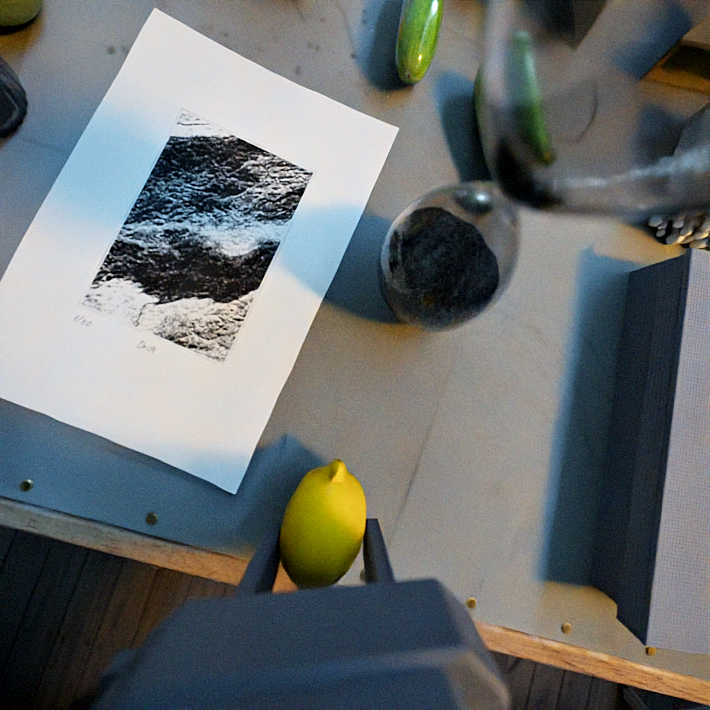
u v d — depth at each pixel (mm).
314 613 78
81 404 154
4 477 150
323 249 169
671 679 176
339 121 175
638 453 157
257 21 176
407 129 181
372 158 174
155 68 166
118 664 73
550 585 172
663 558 139
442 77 185
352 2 182
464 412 173
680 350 147
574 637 171
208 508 158
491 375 176
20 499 150
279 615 77
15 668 915
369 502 165
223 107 170
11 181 158
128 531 155
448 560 167
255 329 164
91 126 159
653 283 171
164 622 77
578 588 173
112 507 153
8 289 151
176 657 65
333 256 168
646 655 175
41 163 160
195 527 156
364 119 176
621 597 151
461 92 185
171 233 163
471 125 185
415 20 152
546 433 177
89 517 152
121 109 162
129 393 156
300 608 79
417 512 167
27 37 163
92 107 164
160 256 162
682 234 179
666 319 156
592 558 175
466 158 183
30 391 152
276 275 167
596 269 187
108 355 156
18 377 151
